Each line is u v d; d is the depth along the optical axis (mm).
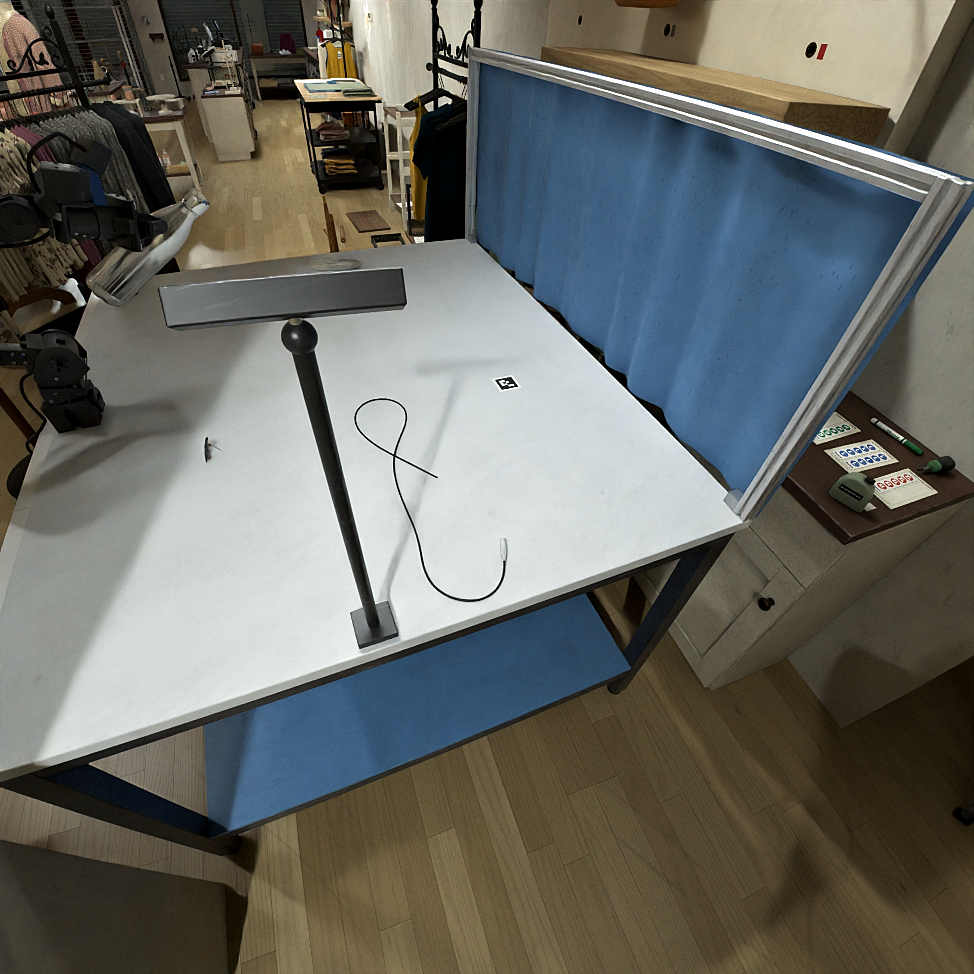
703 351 937
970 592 1089
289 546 818
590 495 933
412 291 1504
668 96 803
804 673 1622
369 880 1208
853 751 1470
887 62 936
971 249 947
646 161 949
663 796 1372
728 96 990
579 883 1223
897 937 1147
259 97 9360
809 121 911
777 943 1142
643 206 983
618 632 1730
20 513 840
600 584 868
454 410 1096
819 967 1109
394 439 1018
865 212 620
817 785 1400
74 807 715
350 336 1300
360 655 693
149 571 770
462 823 1308
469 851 1263
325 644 702
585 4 1774
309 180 5446
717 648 1408
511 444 1024
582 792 1373
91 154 768
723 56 1293
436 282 1556
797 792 1386
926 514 995
